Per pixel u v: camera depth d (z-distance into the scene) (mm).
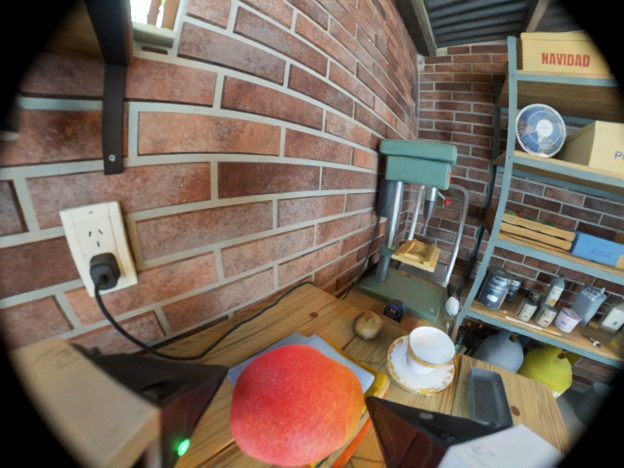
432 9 499
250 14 186
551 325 480
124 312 177
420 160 528
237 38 198
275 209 380
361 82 484
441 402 173
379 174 726
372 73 518
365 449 129
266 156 328
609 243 286
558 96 357
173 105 179
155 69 136
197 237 260
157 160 189
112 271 136
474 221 956
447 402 171
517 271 785
